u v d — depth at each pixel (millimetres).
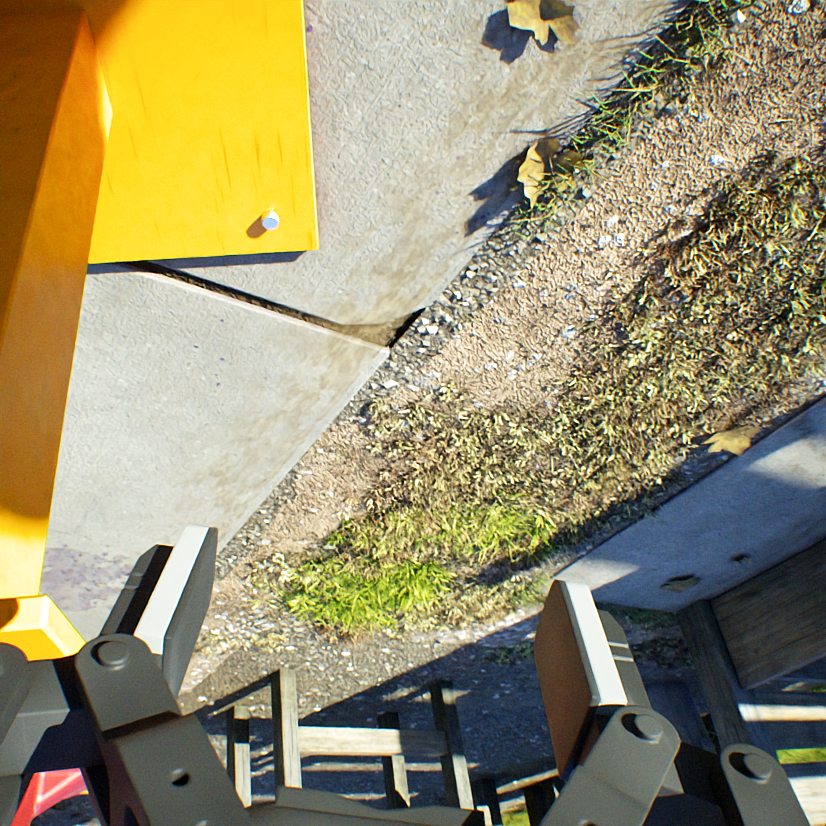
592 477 1402
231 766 2114
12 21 616
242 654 1885
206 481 1252
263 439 1180
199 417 1115
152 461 1188
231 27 662
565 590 167
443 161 819
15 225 464
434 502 1392
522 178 830
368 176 822
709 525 1642
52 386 484
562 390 1180
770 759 131
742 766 128
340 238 884
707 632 1957
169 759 105
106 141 676
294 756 1886
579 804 111
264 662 1949
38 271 475
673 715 2520
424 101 760
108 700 119
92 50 645
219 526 1374
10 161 502
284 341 1010
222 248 855
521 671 2291
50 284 496
